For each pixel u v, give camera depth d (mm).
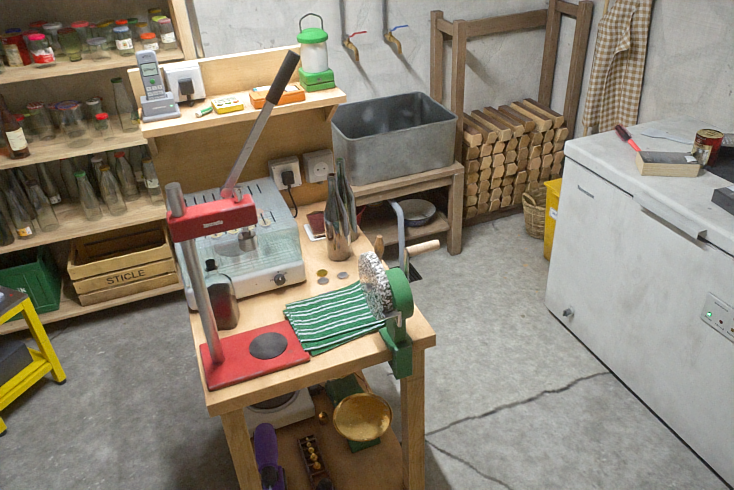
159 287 2819
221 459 2131
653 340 2061
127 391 2433
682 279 1869
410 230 3032
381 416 1825
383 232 3029
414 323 1413
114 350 2646
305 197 1913
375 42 2972
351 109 2996
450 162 2864
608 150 2157
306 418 1968
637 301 2089
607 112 2897
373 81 3074
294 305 1457
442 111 2885
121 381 2483
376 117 3068
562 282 2499
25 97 2527
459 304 2794
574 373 2393
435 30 2949
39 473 2124
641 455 2060
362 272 1285
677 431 2059
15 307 2213
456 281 2945
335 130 2746
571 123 3264
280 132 1769
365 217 3165
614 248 2136
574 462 2048
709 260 1753
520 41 3276
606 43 2790
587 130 3129
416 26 3008
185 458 2143
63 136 2488
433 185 2868
